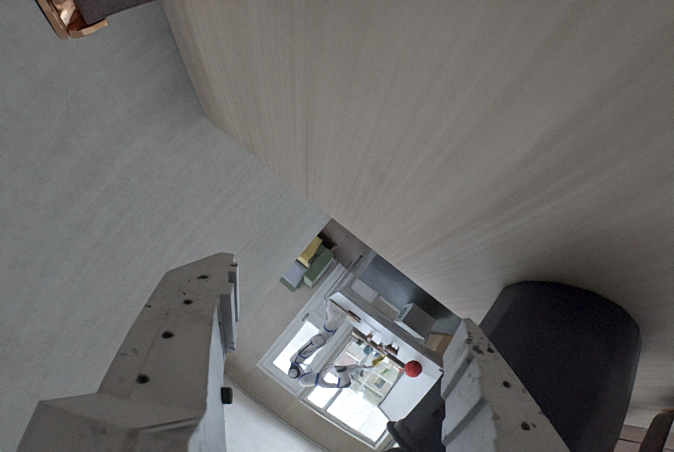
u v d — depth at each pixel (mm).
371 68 72
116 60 108
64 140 106
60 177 116
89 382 247
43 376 155
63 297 160
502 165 68
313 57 82
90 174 138
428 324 2574
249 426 2738
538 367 67
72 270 160
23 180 90
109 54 102
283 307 4075
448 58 55
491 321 99
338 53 75
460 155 77
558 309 77
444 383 58
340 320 2256
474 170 77
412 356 1911
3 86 54
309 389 3812
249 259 578
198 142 223
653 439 58
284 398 3630
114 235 191
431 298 2187
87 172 135
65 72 84
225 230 388
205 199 292
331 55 77
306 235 959
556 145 52
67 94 93
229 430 2352
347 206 161
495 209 83
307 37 76
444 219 107
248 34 90
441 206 102
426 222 118
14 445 112
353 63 74
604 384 53
